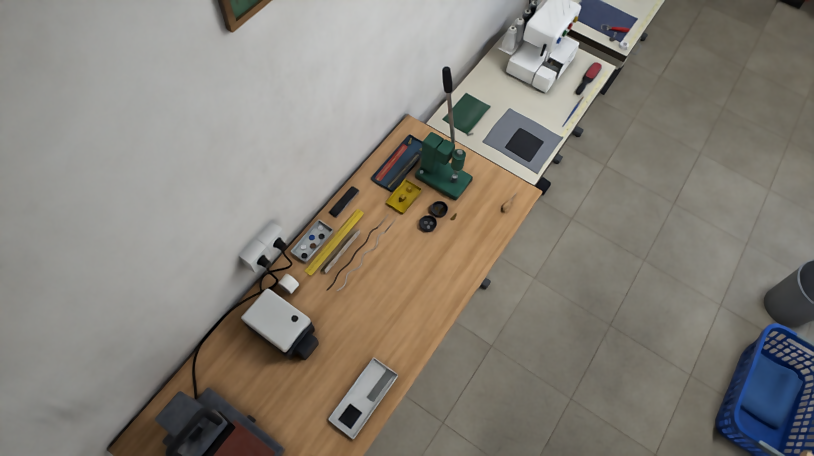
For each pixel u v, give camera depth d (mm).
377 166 2129
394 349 1793
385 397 1719
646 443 2525
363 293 1881
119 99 988
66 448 1443
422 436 2511
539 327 2776
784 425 2575
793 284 2636
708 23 3887
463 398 2598
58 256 1063
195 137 1225
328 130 1760
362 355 1780
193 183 1309
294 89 1463
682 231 3067
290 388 1723
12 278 993
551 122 2439
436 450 2485
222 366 1748
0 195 882
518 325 2778
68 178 984
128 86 989
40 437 1319
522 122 2432
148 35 966
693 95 3554
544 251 2980
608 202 3142
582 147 3321
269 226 1747
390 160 2138
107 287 1241
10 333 1059
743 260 2993
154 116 1084
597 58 2636
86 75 902
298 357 1770
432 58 2188
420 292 1890
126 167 1093
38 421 1280
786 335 2570
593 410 2590
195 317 1672
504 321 2785
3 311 1015
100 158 1023
